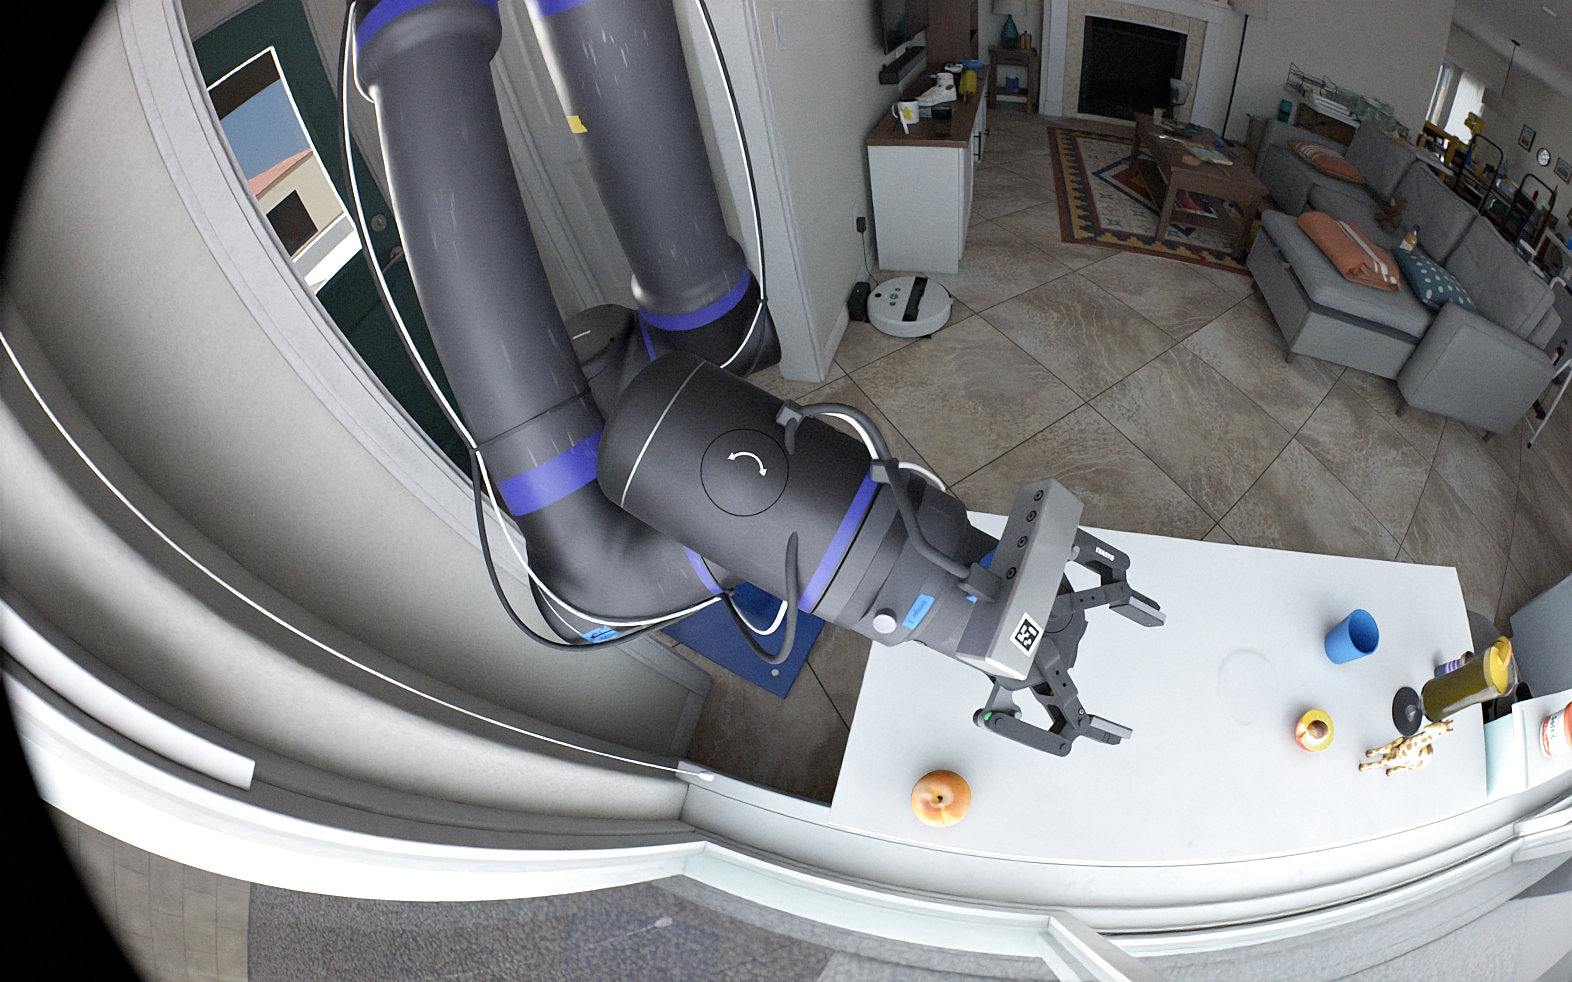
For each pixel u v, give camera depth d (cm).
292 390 26.8
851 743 42.8
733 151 117.0
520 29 105.1
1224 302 202.2
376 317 112.1
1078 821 36.3
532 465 29.3
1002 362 184.6
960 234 203.9
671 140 41.1
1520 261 95.2
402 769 22.3
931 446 163.8
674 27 33.6
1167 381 173.8
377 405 36.5
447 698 38.1
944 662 46.8
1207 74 297.6
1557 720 17.8
